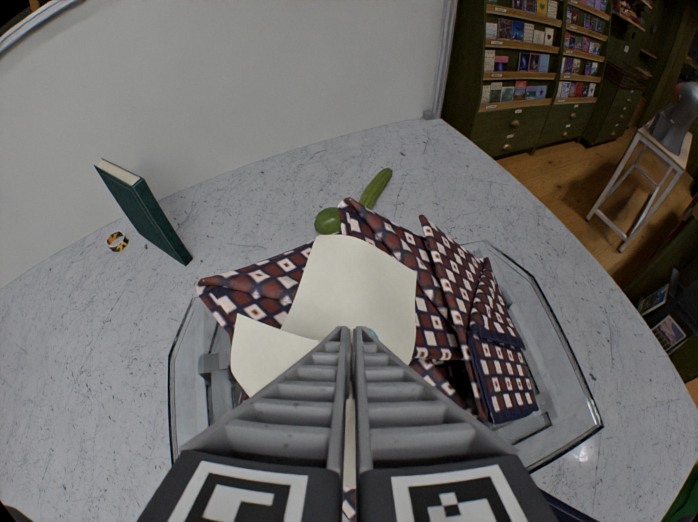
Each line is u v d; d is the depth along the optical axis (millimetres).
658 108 2546
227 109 666
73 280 588
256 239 653
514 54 1482
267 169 801
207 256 627
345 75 740
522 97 1728
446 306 215
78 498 292
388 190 740
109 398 428
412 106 919
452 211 697
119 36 397
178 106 594
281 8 529
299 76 688
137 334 513
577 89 1881
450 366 246
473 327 189
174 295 569
